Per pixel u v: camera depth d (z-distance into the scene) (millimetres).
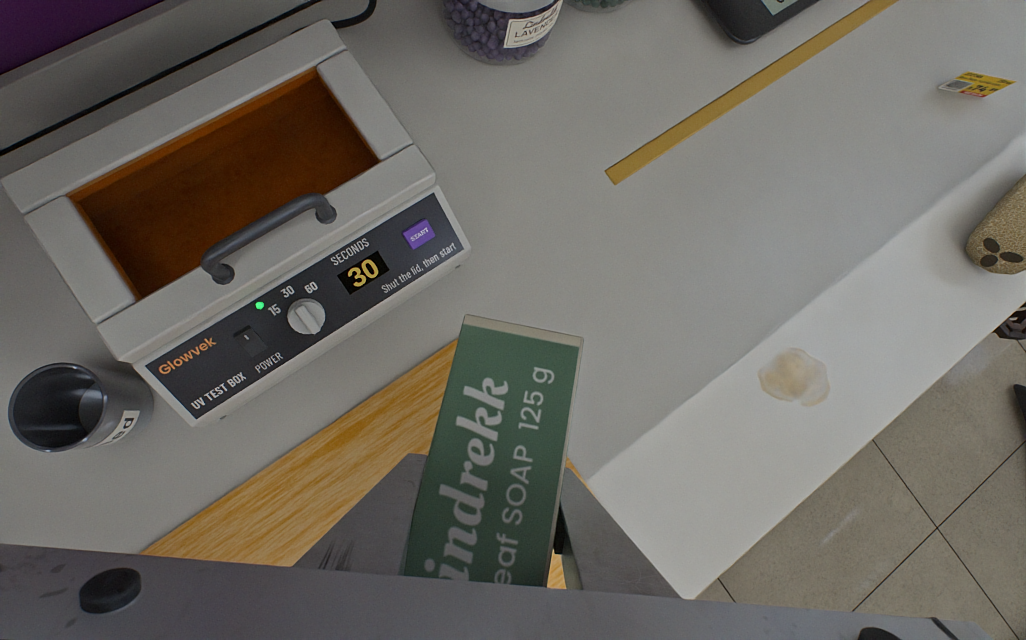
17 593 63
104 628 60
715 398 501
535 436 137
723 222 531
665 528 475
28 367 423
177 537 416
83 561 69
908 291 549
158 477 424
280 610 65
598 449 477
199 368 381
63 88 430
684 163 535
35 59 407
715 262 523
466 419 138
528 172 510
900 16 604
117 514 415
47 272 435
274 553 424
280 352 401
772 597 1392
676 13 562
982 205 579
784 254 535
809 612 76
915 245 559
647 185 525
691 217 527
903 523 1477
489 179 503
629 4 555
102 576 65
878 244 553
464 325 149
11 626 59
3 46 387
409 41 513
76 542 408
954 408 1556
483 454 135
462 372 144
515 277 491
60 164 359
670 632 69
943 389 1561
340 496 438
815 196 551
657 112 540
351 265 405
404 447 451
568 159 518
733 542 482
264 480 431
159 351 369
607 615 71
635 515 473
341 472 441
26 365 423
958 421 1551
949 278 559
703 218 529
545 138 518
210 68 481
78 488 414
